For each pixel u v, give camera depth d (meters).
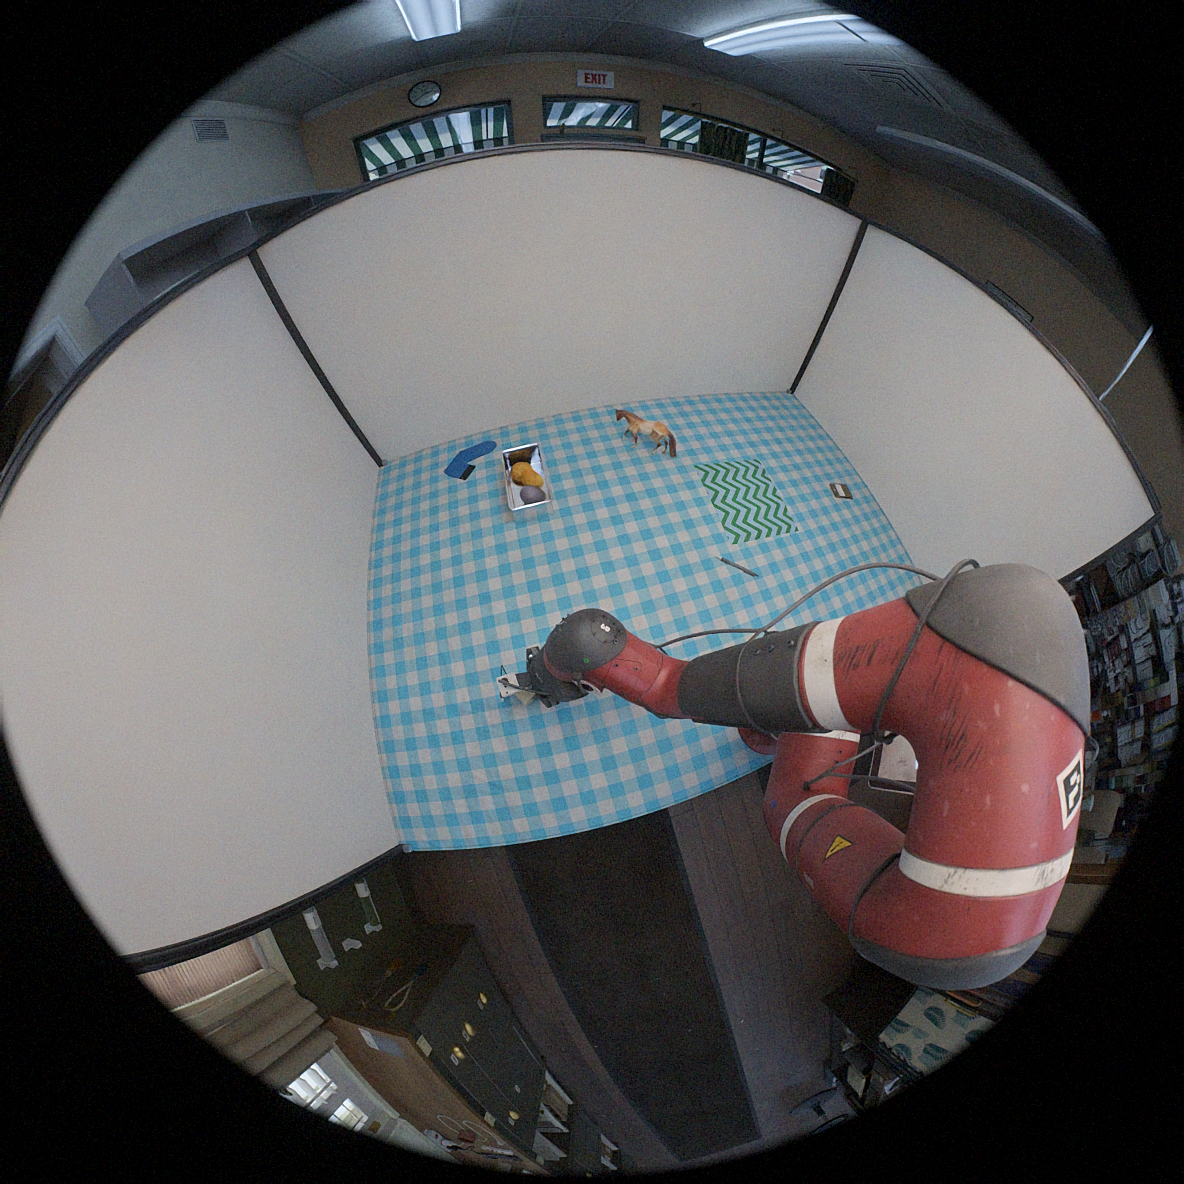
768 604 0.816
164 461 0.206
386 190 0.317
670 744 0.674
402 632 0.792
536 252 0.592
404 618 0.809
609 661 0.389
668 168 0.407
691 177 0.429
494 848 1.130
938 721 0.088
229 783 0.224
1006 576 0.075
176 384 0.200
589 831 1.176
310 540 0.614
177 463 0.234
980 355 0.365
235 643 0.336
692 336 0.938
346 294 0.506
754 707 0.232
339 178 0.902
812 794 0.288
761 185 0.427
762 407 1.186
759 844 1.096
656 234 0.591
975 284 0.251
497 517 0.942
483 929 0.911
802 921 0.834
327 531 0.691
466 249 0.533
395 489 1.006
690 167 0.401
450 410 0.981
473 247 0.534
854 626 0.168
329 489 0.721
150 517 0.186
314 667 0.533
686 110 0.957
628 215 0.532
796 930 0.811
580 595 0.836
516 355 0.874
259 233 0.586
